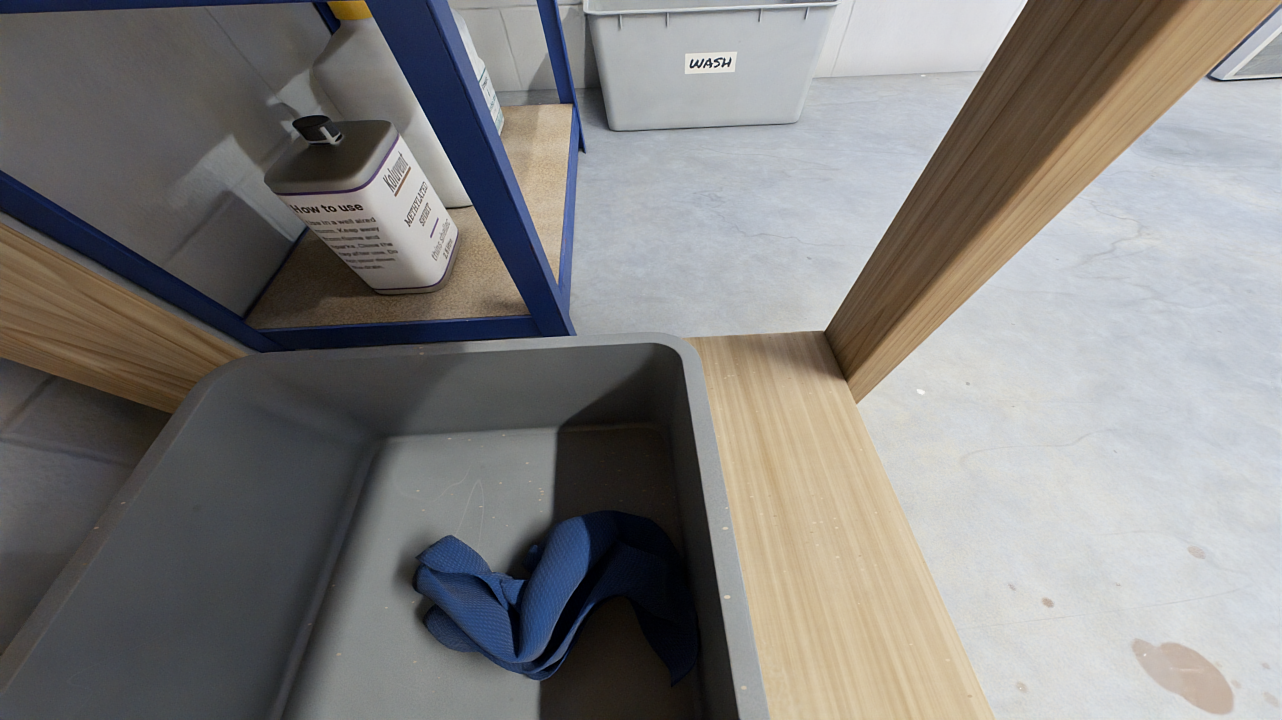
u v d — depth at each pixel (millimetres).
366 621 321
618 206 900
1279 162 960
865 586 333
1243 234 803
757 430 419
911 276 327
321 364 294
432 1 250
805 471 392
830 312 698
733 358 475
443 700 291
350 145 447
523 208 408
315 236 663
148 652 229
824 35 936
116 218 439
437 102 299
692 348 289
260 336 545
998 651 413
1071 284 728
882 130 1092
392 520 367
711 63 972
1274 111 1117
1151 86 182
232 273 557
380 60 513
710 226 850
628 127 1103
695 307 711
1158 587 444
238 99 591
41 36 395
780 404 437
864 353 411
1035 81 214
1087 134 201
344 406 352
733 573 203
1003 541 475
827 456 400
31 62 387
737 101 1058
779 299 719
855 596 328
